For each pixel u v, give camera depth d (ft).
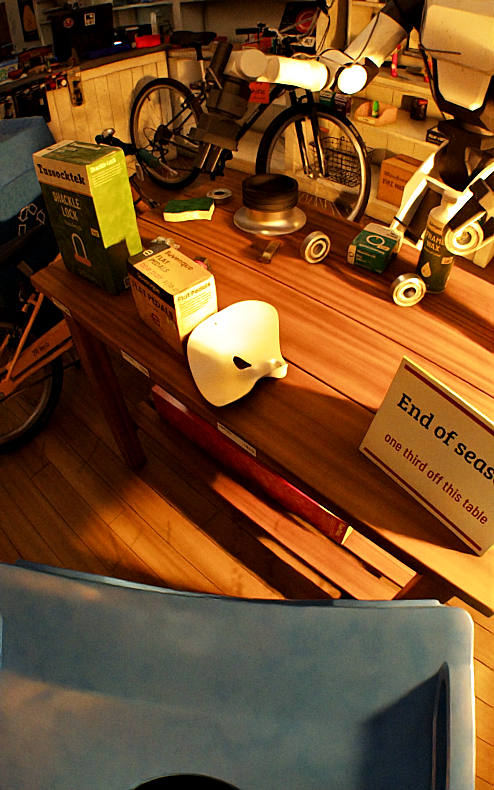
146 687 1.017
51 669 1.034
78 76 6.910
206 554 3.978
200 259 2.665
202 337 2.193
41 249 5.155
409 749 0.900
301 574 3.849
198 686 1.015
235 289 2.634
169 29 9.739
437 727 0.924
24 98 6.309
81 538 4.061
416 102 6.874
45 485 4.434
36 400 5.192
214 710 0.992
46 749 0.893
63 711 0.971
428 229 2.345
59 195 2.287
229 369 2.203
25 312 4.361
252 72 2.611
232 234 3.055
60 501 4.317
